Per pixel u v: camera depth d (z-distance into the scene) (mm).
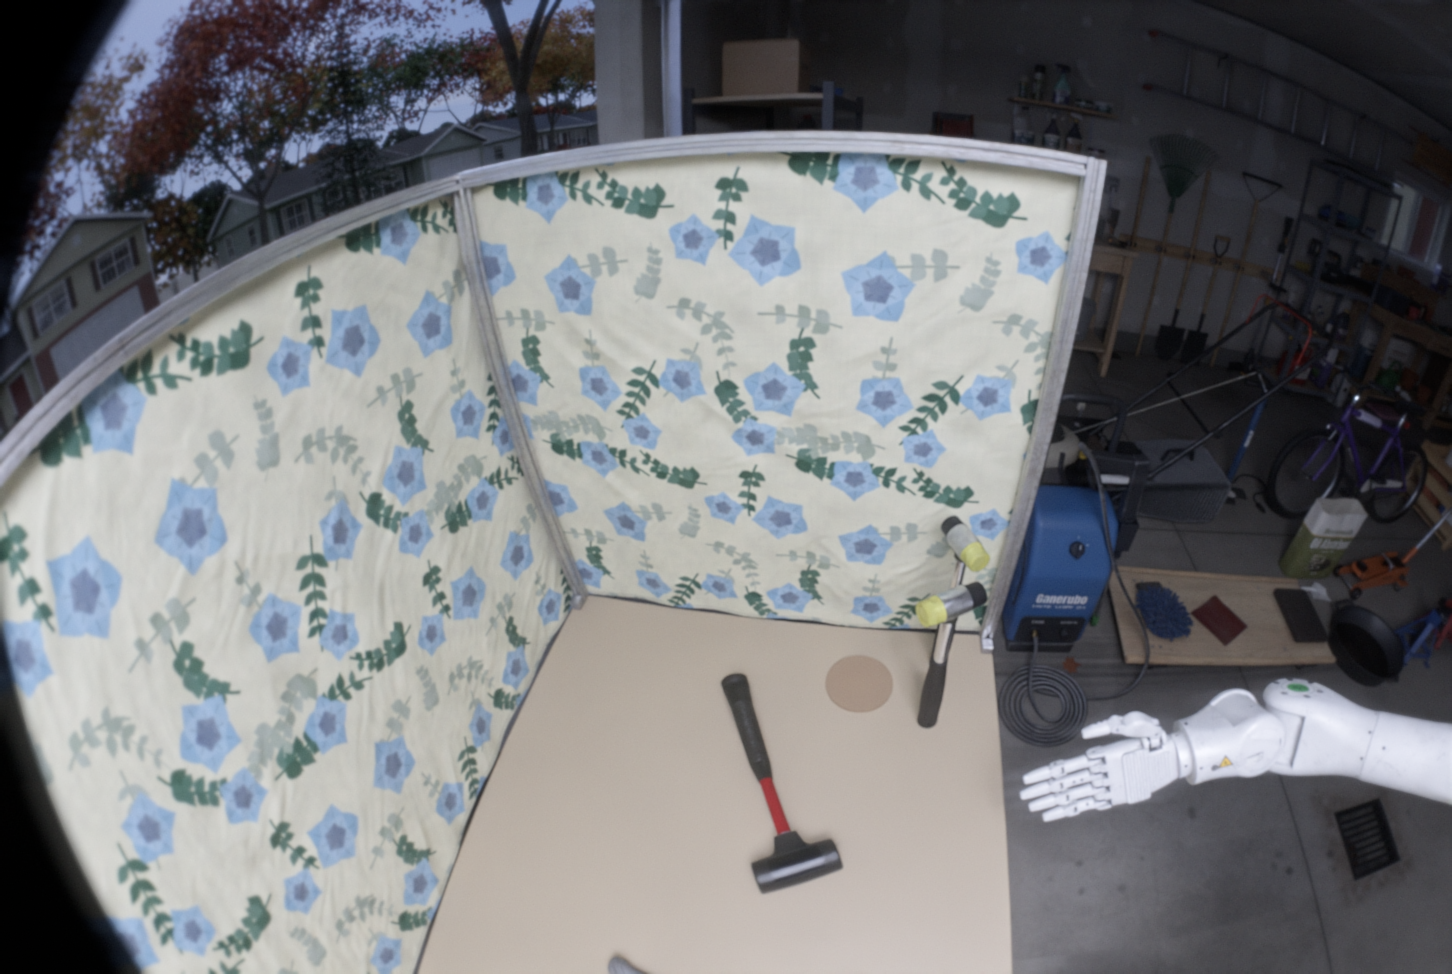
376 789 384
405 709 461
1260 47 2365
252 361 260
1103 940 945
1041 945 952
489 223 524
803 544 797
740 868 561
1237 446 2815
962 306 576
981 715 764
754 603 876
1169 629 1610
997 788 668
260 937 151
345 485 394
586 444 717
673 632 857
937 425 666
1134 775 510
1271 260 3264
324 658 350
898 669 828
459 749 549
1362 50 1841
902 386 635
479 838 520
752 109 2179
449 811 505
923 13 2584
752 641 856
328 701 346
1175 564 2022
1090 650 1688
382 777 400
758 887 517
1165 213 3197
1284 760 467
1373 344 3283
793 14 2611
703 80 1625
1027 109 2797
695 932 485
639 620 869
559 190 506
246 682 244
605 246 545
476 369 596
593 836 564
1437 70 1451
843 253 546
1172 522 2236
